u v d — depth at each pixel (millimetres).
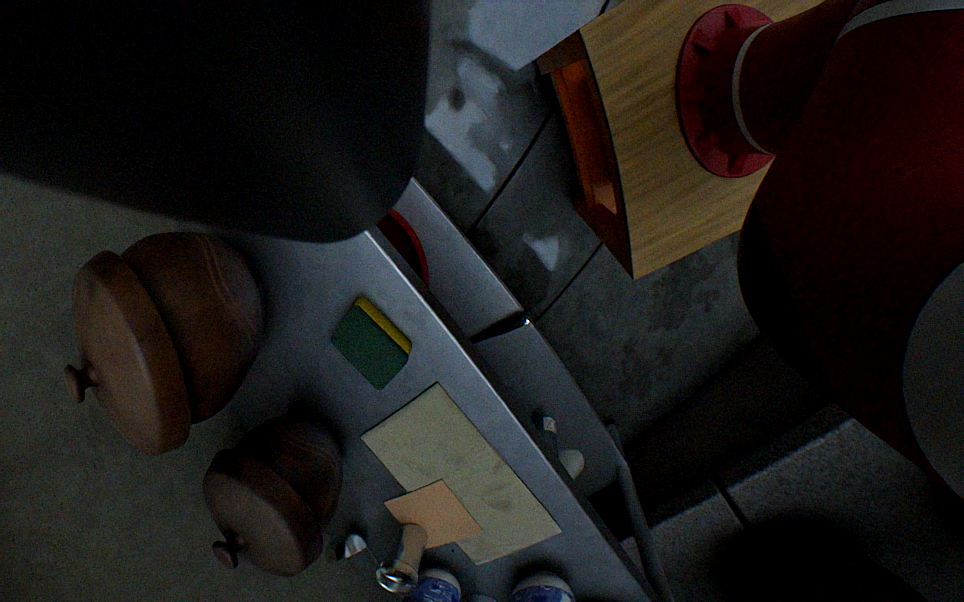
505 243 663
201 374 335
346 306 406
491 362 565
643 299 361
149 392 286
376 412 377
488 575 220
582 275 502
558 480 185
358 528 393
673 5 164
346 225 71
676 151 181
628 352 375
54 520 329
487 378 276
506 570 202
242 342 381
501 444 250
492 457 254
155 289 357
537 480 206
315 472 334
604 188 391
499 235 674
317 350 442
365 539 382
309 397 456
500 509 231
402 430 346
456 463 288
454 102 743
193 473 498
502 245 669
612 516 242
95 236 785
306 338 454
